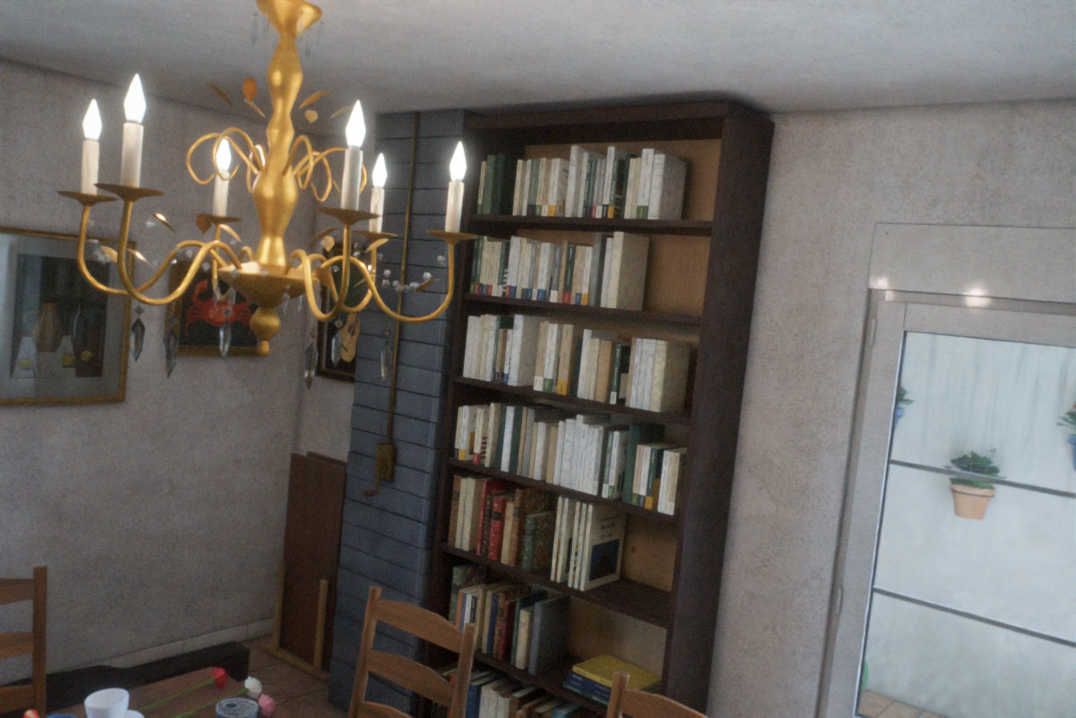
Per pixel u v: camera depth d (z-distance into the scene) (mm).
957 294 2651
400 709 3635
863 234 2825
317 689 4032
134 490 3951
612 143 3391
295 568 4312
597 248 3115
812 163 2928
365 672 2497
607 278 3090
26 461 3587
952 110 2664
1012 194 2564
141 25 2671
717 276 2830
